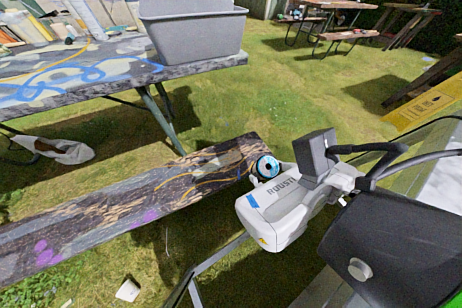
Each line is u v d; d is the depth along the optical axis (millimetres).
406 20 3070
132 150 1086
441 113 1473
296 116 1318
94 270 640
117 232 390
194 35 334
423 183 168
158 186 479
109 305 567
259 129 1256
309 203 127
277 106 1454
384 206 77
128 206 435
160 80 388
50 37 2346
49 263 339
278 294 604
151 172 510
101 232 388
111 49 465
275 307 561
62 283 612
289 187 156
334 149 100
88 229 391
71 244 367
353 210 85
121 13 3300
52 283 588
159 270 647
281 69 2034
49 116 1289
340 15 3962
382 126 1297
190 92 1578
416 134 368
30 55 440
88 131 1153
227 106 1371
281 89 1630
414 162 86
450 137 222
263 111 1371
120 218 413
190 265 653
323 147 104
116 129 1193
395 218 70
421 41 3000
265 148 586
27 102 282
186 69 396
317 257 705
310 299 128
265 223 114
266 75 1859
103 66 380
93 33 500
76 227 392
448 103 980
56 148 937
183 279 493
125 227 399
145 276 646
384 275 63
